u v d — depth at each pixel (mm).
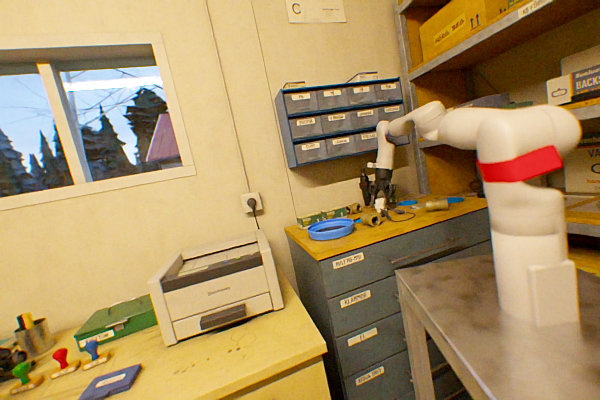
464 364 349
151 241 1058
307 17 1204
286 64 1189
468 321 420
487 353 352
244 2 1116
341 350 823
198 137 1090
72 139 1013
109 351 744
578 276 479
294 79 1204
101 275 1010
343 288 813
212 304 752
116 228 1017
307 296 1074
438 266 622
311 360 641
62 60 1011
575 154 1035
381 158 1080
